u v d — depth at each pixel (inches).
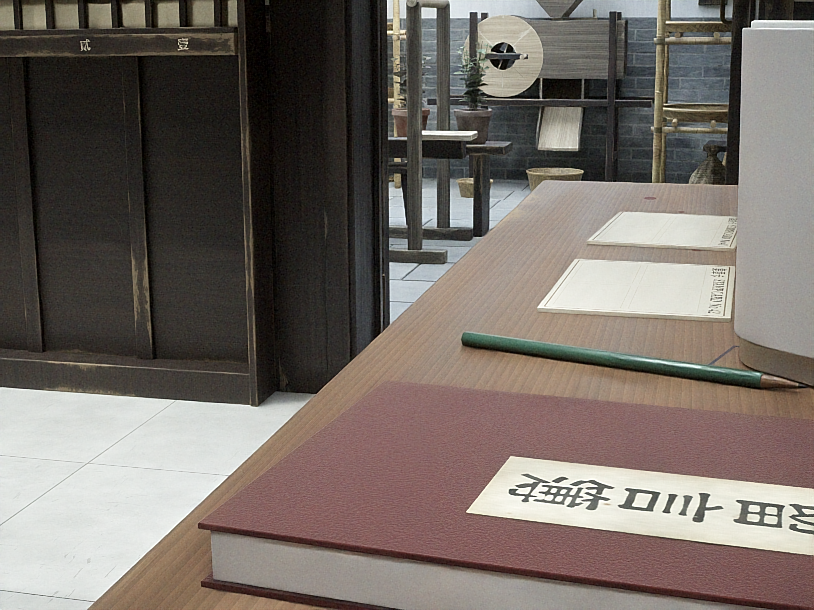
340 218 118.92
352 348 122.01
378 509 14.12
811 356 21.10
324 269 120.88
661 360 22.20
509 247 34.98
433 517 13.89
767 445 16.14
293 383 124.27
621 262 32.21
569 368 22.72
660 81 209.90
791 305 21.28
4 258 127.13
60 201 124.21
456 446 16.22
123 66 118.87
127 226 123.05
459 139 194.37
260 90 116.50
